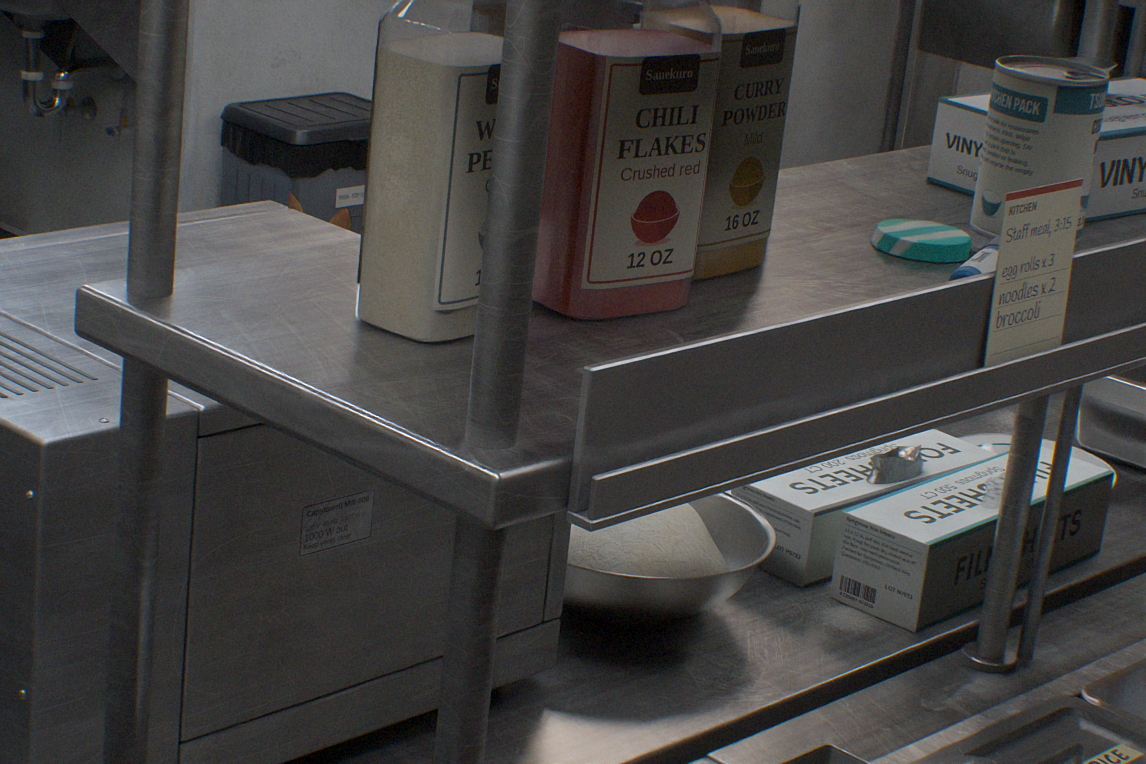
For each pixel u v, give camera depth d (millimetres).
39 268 1923
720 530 2266
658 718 2002
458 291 1324
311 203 5137
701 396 1243
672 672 2087
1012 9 6246
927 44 6439
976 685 2125
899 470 2359
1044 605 2338
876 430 1347
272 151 5115
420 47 1321
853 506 2301
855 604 2254
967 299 1396
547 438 1211
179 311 1339
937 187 1790
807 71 6708
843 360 1325
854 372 1336
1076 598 2380
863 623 2225
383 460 1211
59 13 5023
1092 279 1490
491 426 1185
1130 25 6366
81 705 1668
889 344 1352
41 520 1597
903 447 2389
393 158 1312
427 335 1327
